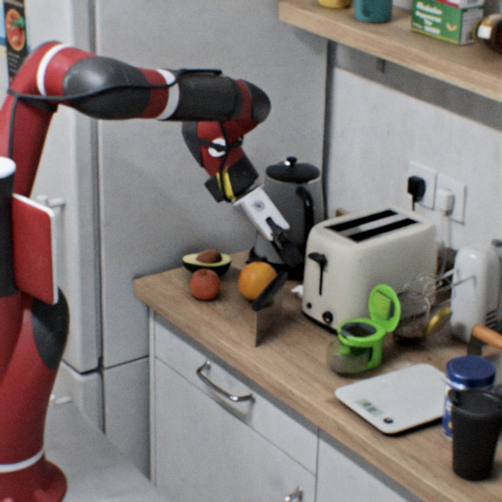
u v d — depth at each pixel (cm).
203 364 291.4
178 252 312.6
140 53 289.1
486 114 284.7
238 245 322.1
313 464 267.6
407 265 281.4
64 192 294.8
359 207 325.7
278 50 309.5
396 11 294.6
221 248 319.4
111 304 306.8
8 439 238.1
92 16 281.0
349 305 276.7
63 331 238.4
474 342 270.8
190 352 297.3
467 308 275.5
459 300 276.5
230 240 320.2
